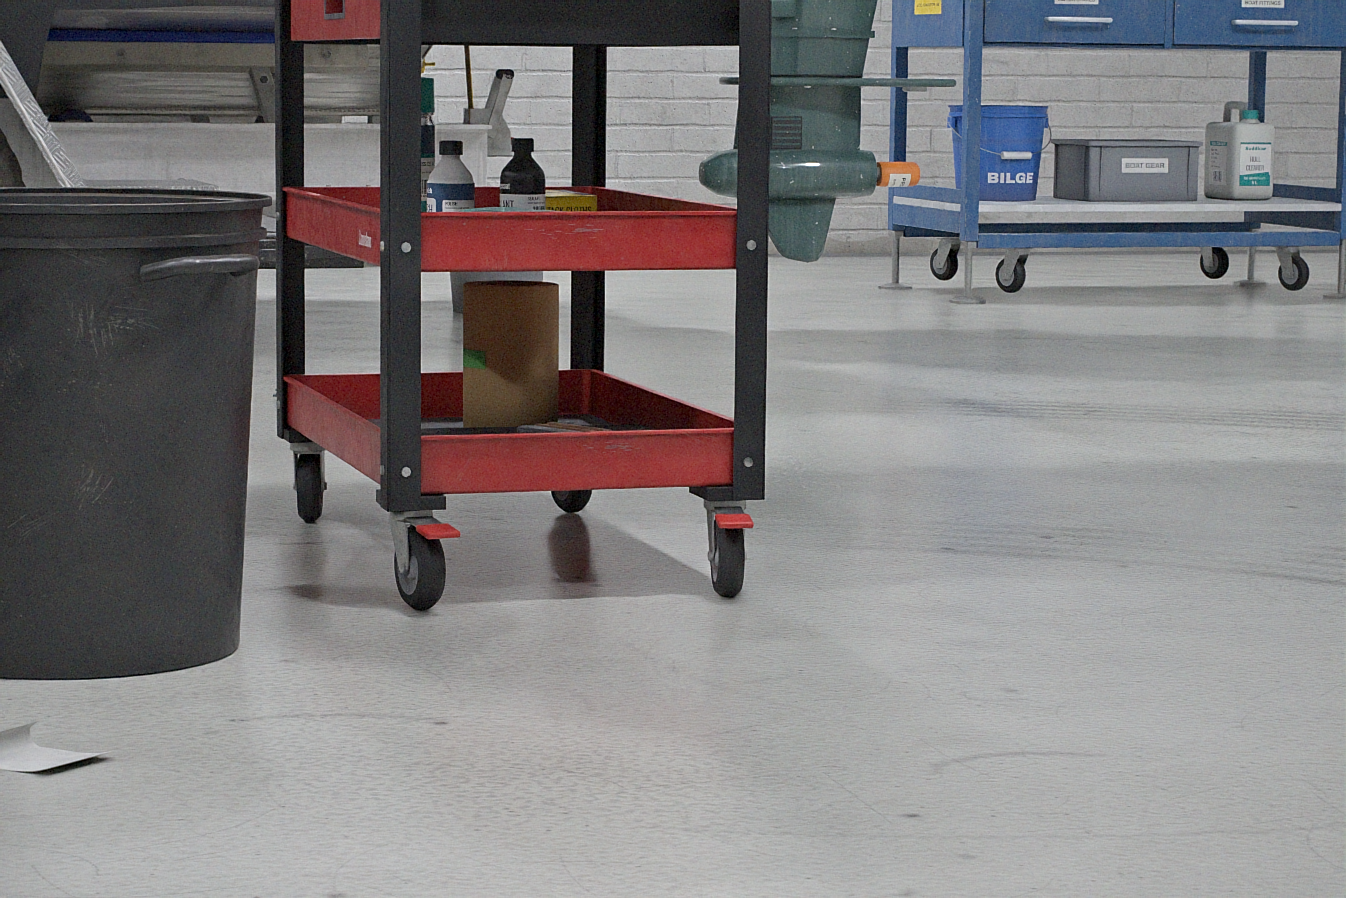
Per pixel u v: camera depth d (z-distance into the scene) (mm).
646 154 10231
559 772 2775
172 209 3113
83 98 6901
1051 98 10629
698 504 4488
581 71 4332
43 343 3100
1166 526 4320
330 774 2758
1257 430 5495
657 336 7285
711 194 10314
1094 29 8431
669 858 2477
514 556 3994
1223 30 8544
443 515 4351
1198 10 8514
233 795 2675
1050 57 10609
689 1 3647
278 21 4171
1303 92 10907
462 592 3717
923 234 8951
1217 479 4826
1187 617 3600
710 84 10266
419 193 3524
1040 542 4161
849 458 5038
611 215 3604
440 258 3550
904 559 4004
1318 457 5117
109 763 2791
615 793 2697
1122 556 4048
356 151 6368
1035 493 4644
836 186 7476
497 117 6684
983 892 2385
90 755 2806
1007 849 2518
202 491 3212
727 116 10297
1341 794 2722
